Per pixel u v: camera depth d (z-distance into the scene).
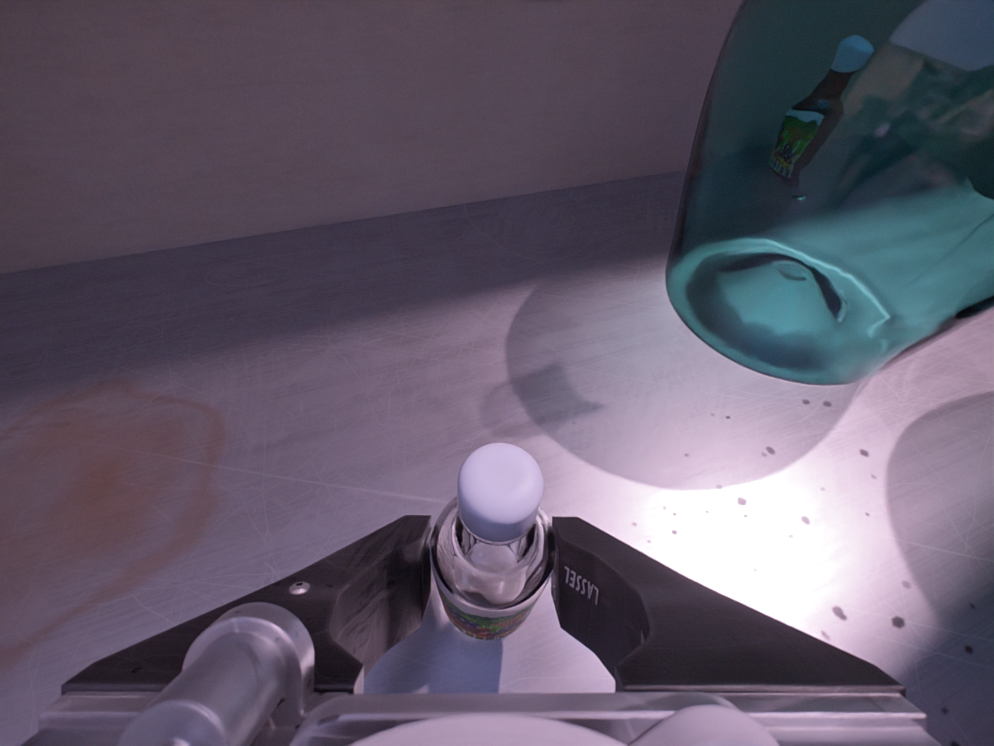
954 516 0.203
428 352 0.250
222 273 0.284
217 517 0.186
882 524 0.199
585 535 0.123
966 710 0.156
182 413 0.217
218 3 0.227
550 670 0.158
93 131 0.248
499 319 0.270
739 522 0.196
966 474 0.218
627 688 0.062
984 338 0.282
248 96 0.261
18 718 0.142
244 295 0.272
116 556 0.174
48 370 0.229
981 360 0.269
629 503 0.199
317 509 0.190
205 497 0.191
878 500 0.206
